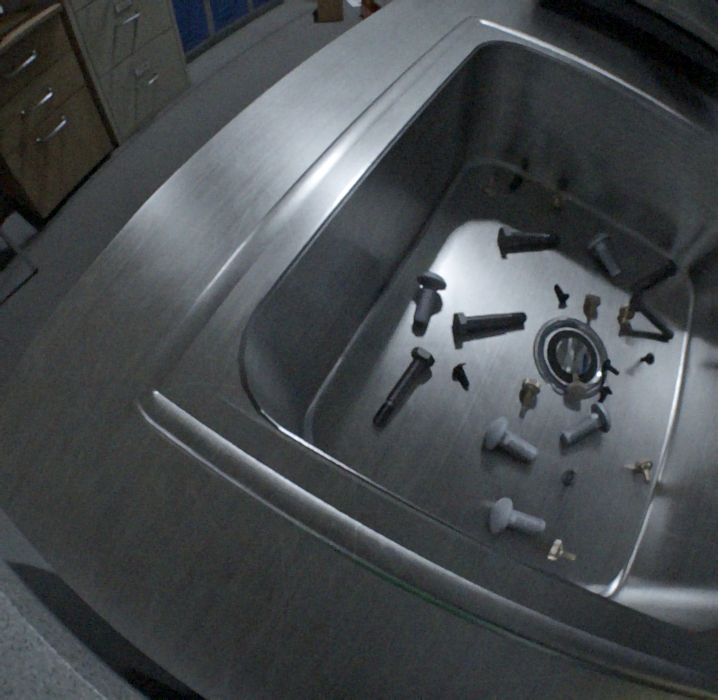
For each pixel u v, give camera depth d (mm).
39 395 244
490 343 446
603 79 388
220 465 225
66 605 286
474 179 540
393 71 373
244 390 244
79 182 1575
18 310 1326
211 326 260
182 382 246
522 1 477
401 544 210
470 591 198
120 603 195
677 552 288
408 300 466
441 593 198
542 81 431
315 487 223
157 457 230
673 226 463
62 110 1273
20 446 229
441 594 198
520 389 426
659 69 426
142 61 1491
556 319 456
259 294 269
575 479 380
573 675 177
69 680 178
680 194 425
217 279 272
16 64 982
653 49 455
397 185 374
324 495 221
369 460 399
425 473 394
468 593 198
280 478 224
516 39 412
